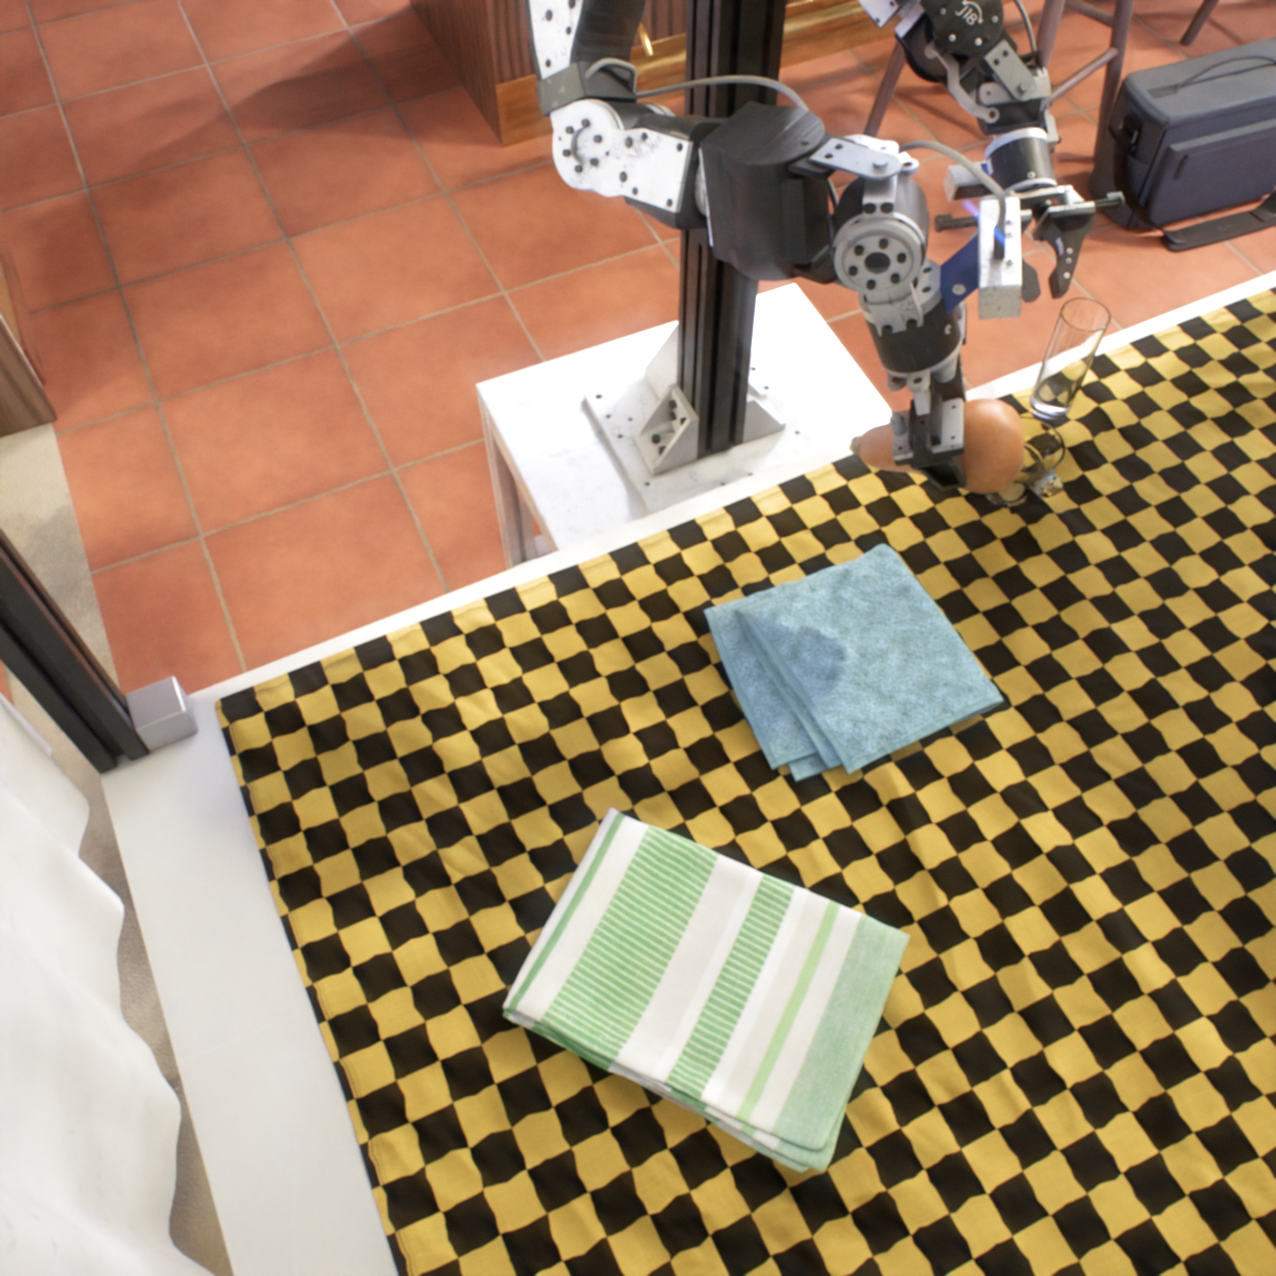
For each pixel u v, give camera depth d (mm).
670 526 1051
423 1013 823
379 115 2571
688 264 1202
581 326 2209
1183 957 837
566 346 2181
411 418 2090
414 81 2637
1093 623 983
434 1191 762
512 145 2507
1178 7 2756
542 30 825
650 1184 762
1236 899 859
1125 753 924
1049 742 930
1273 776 911
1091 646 975
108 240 2360
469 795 912
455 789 915
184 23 2776
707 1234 746
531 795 911
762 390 1438
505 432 1437
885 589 984
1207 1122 777
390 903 866
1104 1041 806
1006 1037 809
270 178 2459
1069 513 1049
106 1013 752
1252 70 2203
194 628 1857
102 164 2493
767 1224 749
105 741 912
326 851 889
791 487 1072
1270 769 914
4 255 2228
